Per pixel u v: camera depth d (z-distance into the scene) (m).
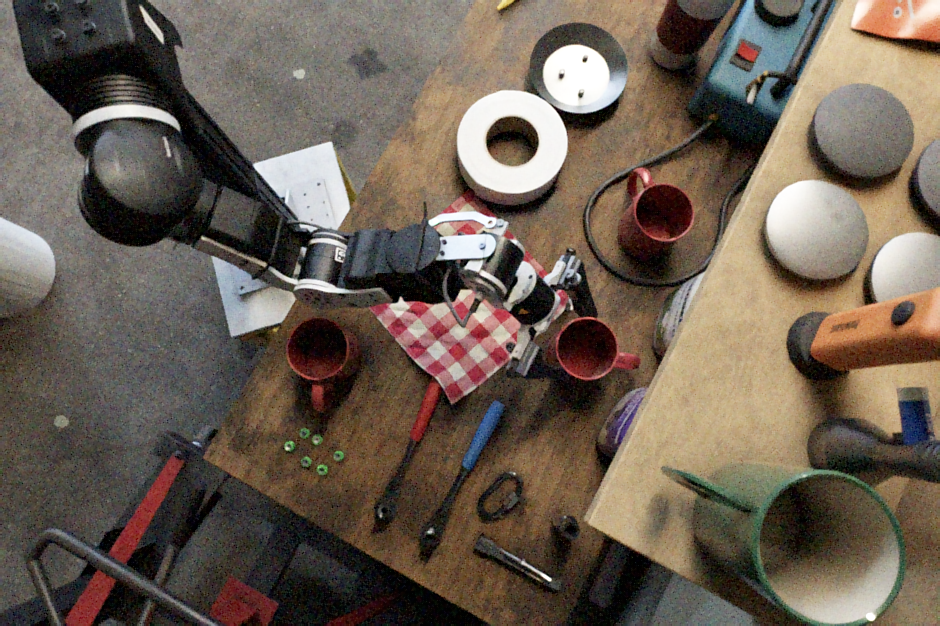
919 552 0.383
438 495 0.863
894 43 0.472
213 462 0.870
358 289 0.720
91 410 1.768
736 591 0.409
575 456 0.872
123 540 1.121
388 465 0.870
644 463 0.422
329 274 0.736
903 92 0.466
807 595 0.358
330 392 0.868
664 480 0.420
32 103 1.917
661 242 0.827
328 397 0.867
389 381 0.888
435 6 1.971
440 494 0.864
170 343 1.799
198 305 1.817
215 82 1.929
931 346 0.316
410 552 0.851
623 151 0.944
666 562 0.412
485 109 0.897
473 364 0.891
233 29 1.958
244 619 1.385
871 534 0.343
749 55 0.855
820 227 0.431
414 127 0.949
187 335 1.803
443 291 0.674
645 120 0.952
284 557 1.521
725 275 0.443
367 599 1.501
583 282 0.788
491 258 0.660
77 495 1.731
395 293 0.752
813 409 0.428
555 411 0.882
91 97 0.615
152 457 1.748
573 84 0.948
